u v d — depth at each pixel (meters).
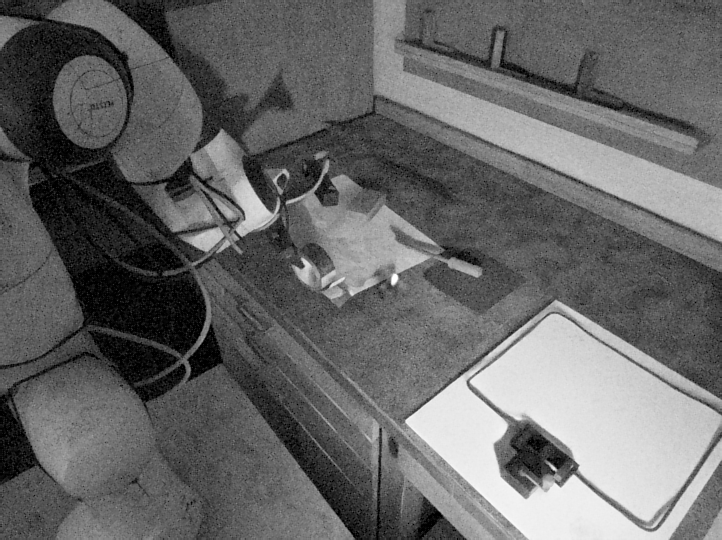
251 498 0.792
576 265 1.074
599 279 1.038
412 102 1.603
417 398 0.826
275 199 0.765
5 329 0.407
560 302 0.981
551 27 1.126
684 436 0.754
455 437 0.764
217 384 0.963
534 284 1.031
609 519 0.664
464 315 0.968
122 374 0.534
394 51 1.429
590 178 1.237
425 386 0.844
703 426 0.766
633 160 1.133
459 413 0.796
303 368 1.061
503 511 0.677
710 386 0.829
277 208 0.879
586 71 1.063
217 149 0.752
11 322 0.406
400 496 0.999
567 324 0.936
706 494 0.691
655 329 0.929
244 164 0.750
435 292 1.019
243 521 0.765
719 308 0.967
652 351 0.889
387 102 1.640
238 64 1.326
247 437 0.875
